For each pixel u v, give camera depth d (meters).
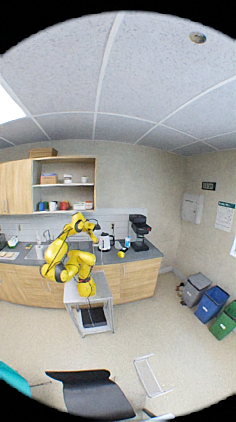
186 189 2.101
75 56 0.193
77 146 1.446
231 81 0.215
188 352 0.740
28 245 1.342
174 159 1.921
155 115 0.835
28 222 1.454
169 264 2.453
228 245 1.285
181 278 2.171
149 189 1.913
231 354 0.464
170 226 2.207
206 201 1.673
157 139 1.398
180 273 2.227
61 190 1.521
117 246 1.643
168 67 0.288
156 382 0.414
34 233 1.518
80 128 1.087
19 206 1.109
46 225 1.558
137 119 0.938
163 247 2.277
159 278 2.271
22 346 0.507
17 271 1.004
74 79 0.369
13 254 1.076
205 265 1.651
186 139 1.239
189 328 1.100
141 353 0.823
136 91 0.538
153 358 0.743
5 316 0.771
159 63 0.270
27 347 0.534
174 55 0.194
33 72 0.193
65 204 1.363
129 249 1.634
